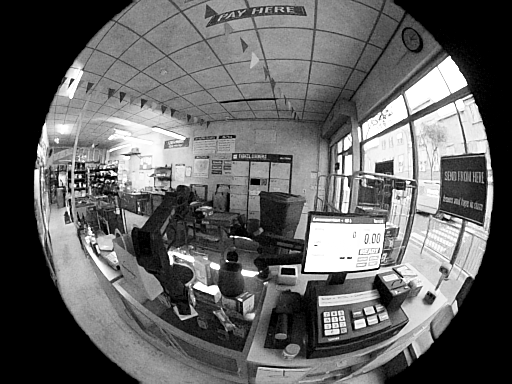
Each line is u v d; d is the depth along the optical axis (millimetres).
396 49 492
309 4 456
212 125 4197
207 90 2357
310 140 3793
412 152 891
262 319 476
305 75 1813
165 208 395
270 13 462
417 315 197
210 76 1896
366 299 371
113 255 556
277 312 435
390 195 1337
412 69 453
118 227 1851
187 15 519
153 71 1354
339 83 1814
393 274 414
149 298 419
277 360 252
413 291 355
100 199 1983
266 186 3547
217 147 4213
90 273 772
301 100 2693
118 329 358
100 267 414
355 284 470
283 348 307
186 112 3323
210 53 1316
